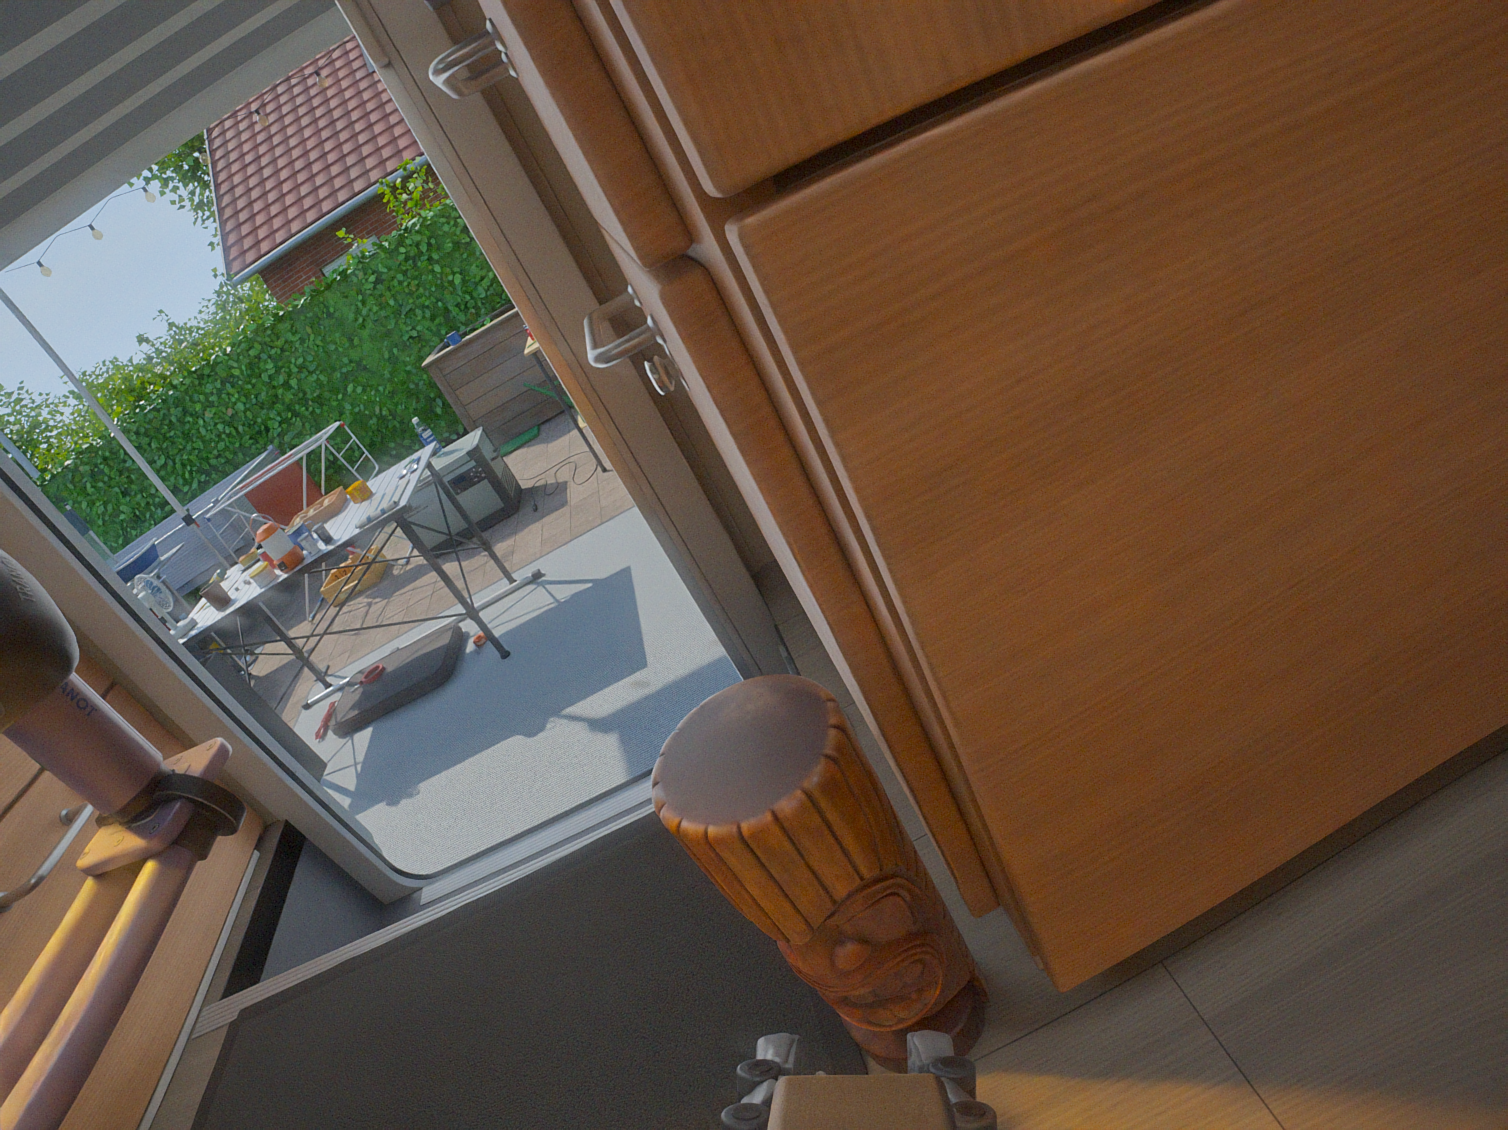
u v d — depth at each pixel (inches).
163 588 98.67
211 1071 23.37
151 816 10.65
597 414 28.65
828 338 6.38
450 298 222.87
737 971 18.64
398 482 109.86
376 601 159.87
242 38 88.56
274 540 97.48
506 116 24.53
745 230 5.88
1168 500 7.85
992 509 7.45
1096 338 6.84
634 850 23.72
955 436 7.01
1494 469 8.84
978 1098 13.89
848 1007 13.60
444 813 87.40
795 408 7.38
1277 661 9.49
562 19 6.65
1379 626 9.72
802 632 29.39
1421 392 7.98
